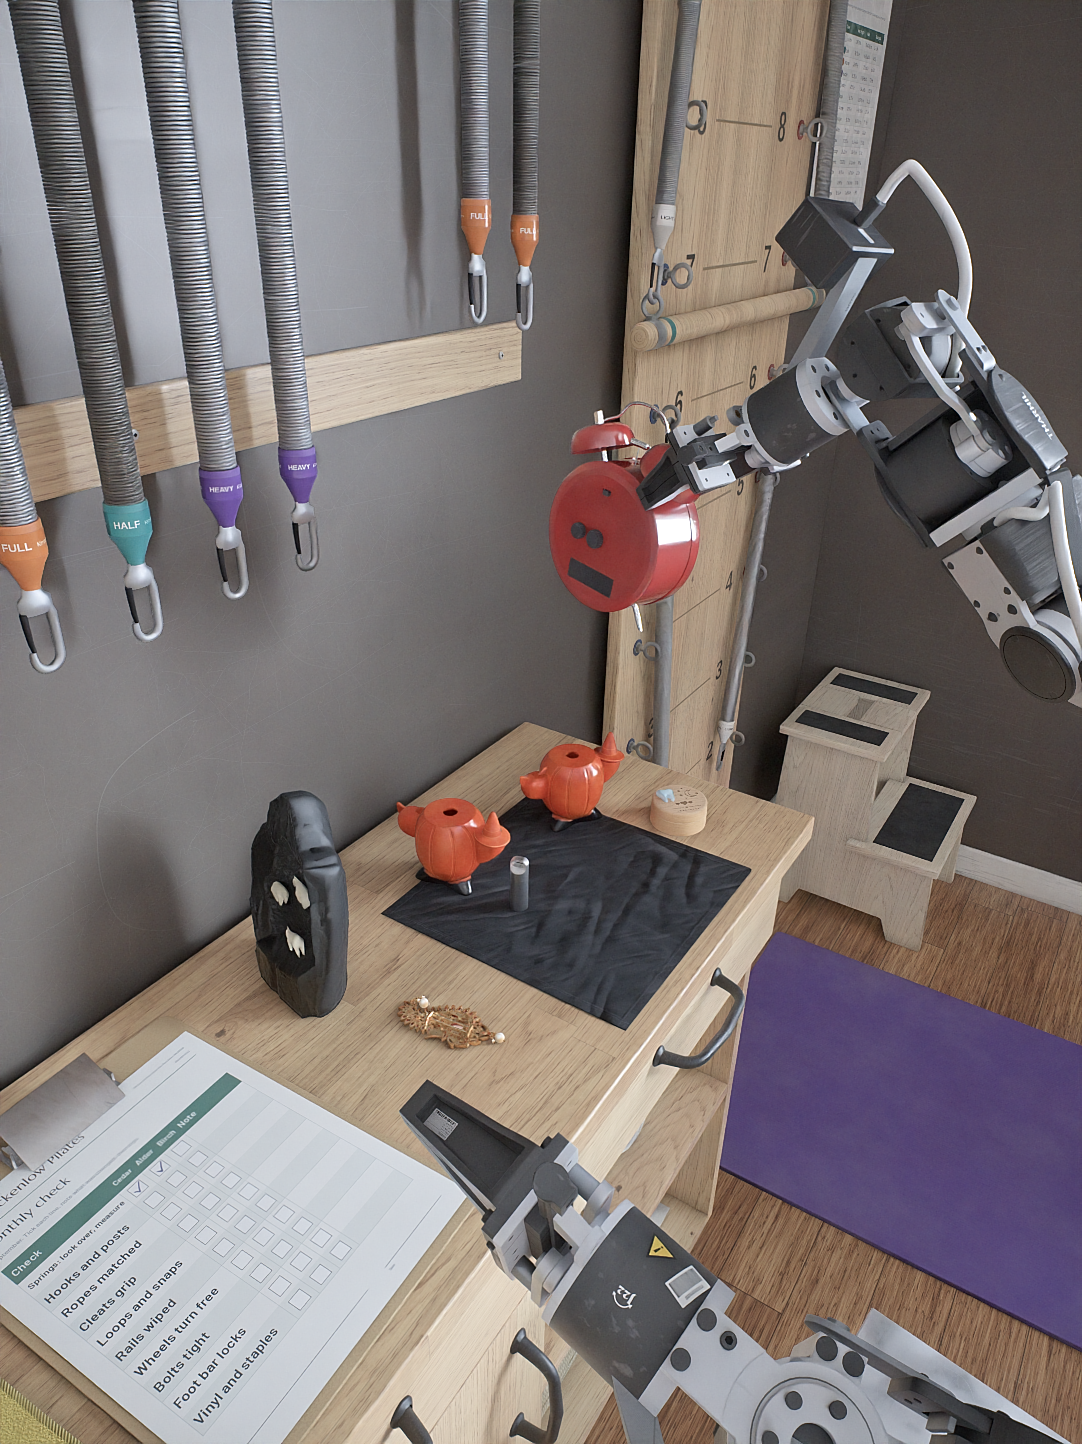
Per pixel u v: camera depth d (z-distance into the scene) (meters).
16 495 0.602
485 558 1.143
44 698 0.723
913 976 2.050
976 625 2.118
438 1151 0.417
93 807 0.785
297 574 0.900
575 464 1.252
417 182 0.890
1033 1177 1.630
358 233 0.849
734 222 1.345
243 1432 0.558
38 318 0.643
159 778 0.833
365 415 0.899
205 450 0.719
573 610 1.354
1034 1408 1.333
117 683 0.771
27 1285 0.629
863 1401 0.353
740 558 1.720
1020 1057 1.852
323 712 0.983
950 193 1.836
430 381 0.961
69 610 0.720
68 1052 0.799
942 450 0.628
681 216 1.221
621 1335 0.374
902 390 0.632
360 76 0.804
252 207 0.754
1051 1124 1.722
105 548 0.730
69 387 0.673
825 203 0.631
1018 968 2.076
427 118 0.878
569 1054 0.807
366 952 0.907
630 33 1.096
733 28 1.199
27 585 0.632
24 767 0.725
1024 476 0.608
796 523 2.050
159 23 0.597
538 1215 0.384
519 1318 0.823
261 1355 0.595
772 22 1.278
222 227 0.737
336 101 0.792
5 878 0.737
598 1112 0.766
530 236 0.951
